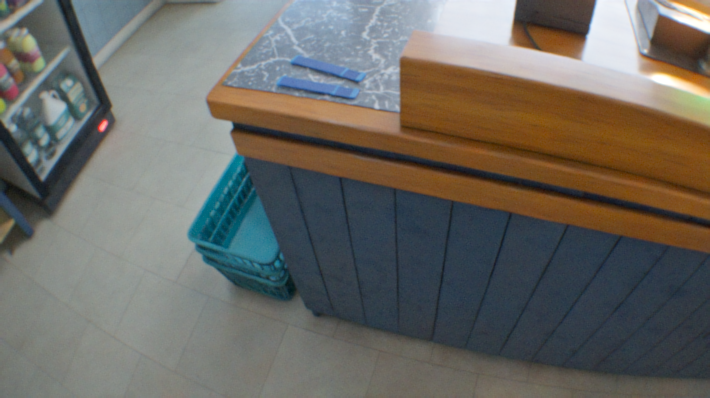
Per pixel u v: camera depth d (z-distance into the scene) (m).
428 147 0.616
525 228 0.741
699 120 0.472
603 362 1.101
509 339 1.106
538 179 0.604
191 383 1.232
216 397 1.210
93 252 1.524
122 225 1.614
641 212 0.625
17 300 1.336
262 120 0.665
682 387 1.174
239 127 0.743
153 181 1.762
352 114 0.640
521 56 0.538
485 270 0.875
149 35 2.554
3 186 1.718
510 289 0.907
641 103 0.487
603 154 0.556
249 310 1.411
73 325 1.307
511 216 0.728
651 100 0.492
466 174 0.674
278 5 2.669
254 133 0.733
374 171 0.712
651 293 0.792
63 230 1.584
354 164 0.712
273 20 0.816
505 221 0.742
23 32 1.285
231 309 1.410
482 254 0.834
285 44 0.757
